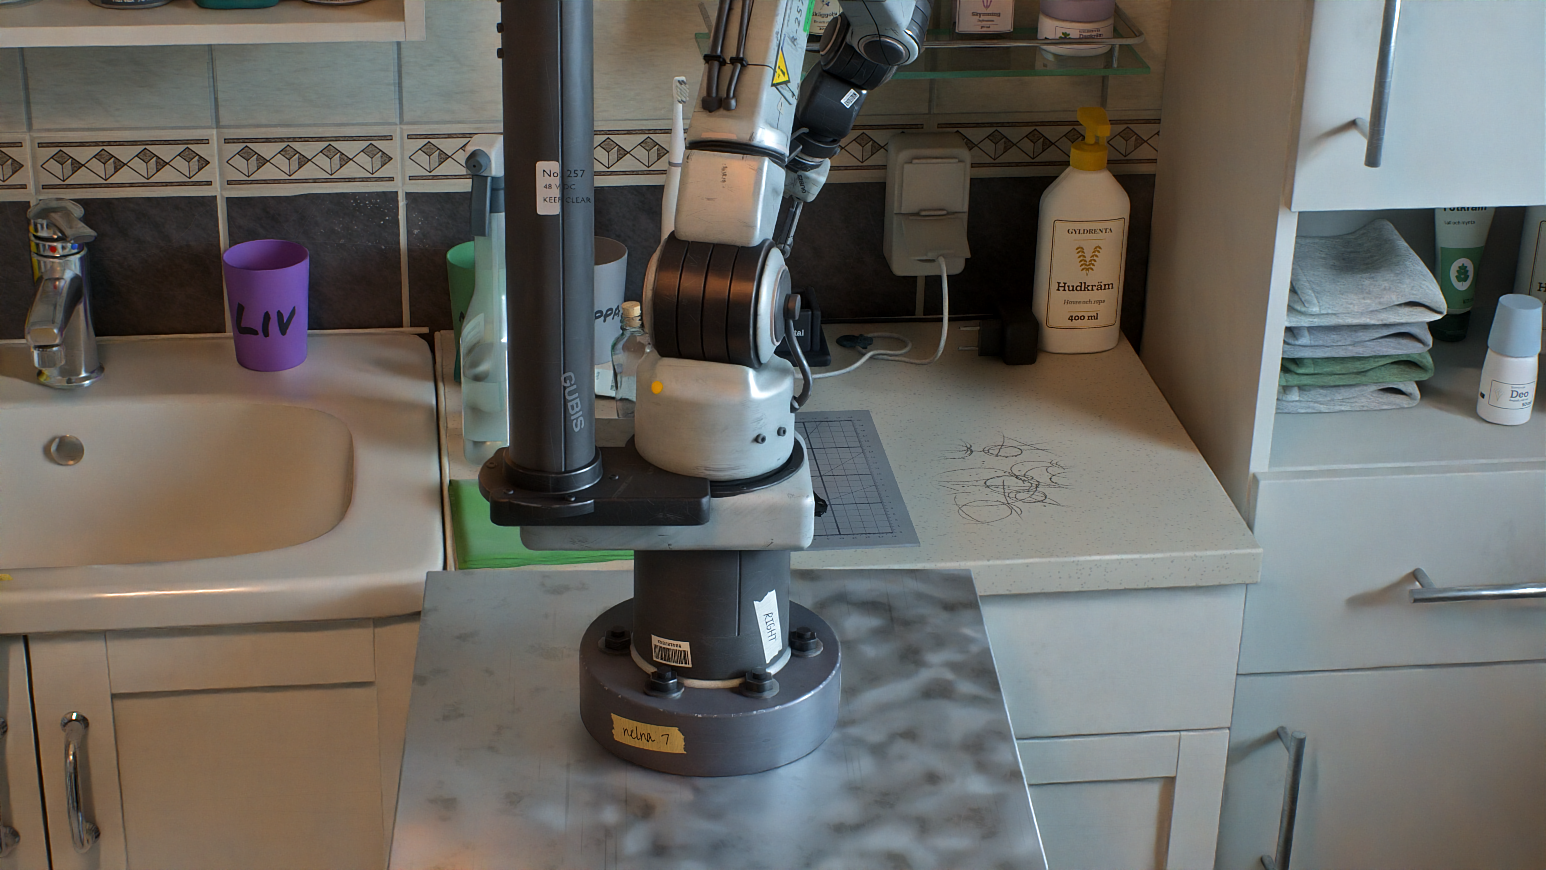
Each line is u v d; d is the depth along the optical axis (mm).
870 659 1805
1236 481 2165
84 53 2192
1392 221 2403
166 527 2222
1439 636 2200
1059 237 2279
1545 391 2282
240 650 1944
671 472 1622
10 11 2061
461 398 2214
